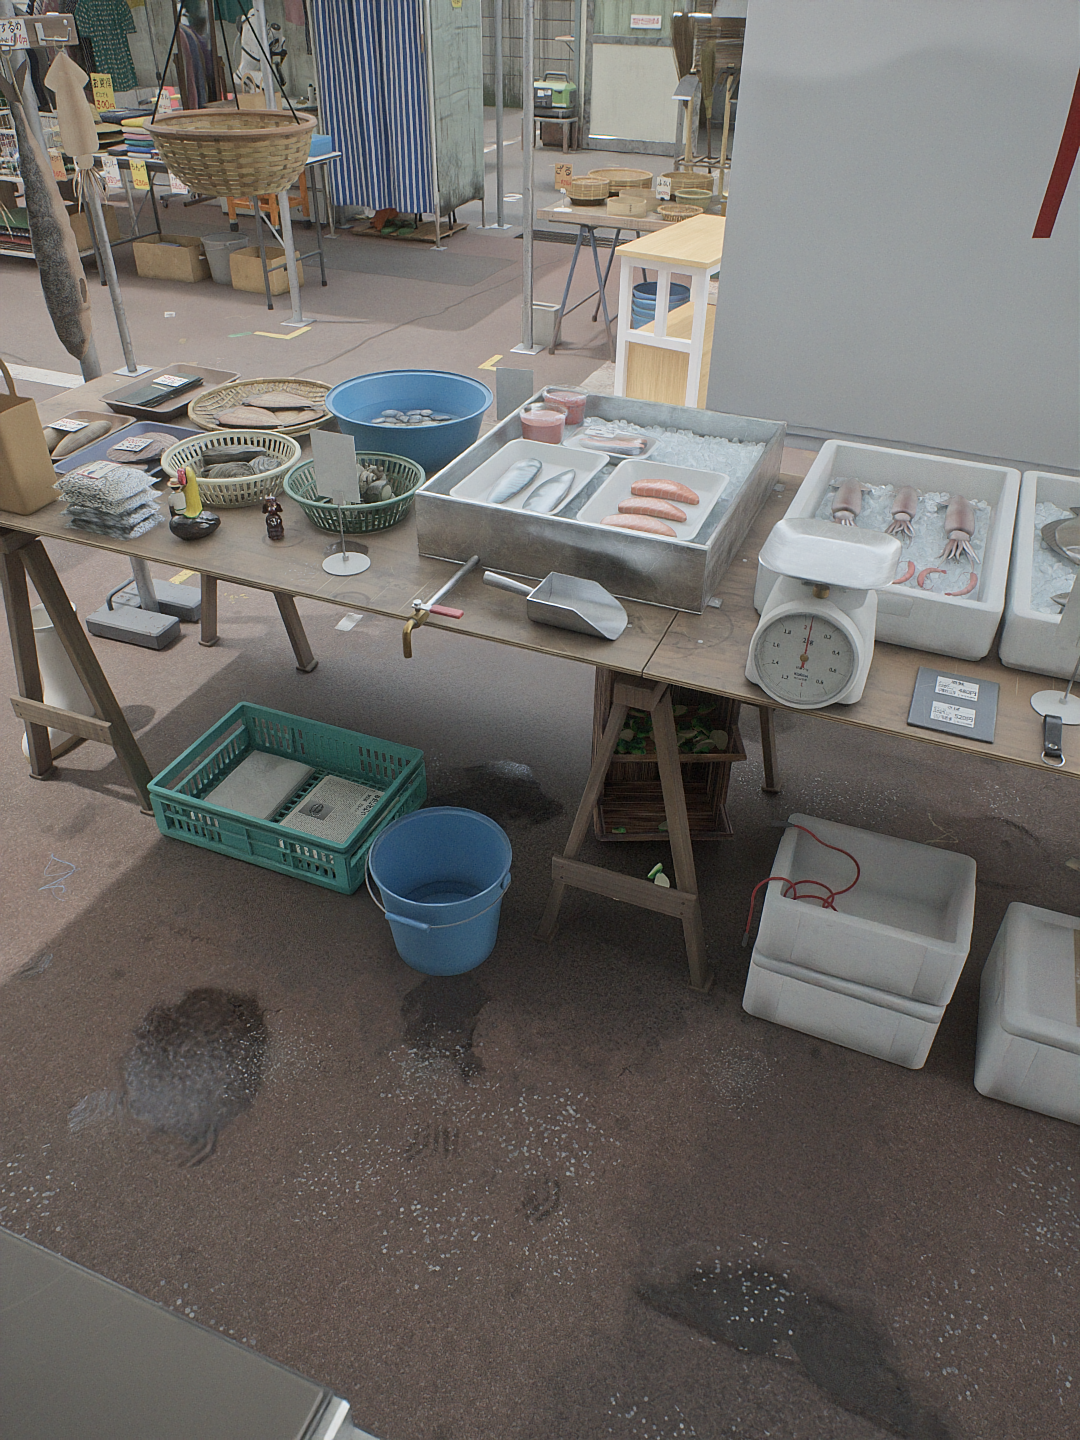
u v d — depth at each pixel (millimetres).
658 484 1929
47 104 7446
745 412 2441
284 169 1321
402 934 2057
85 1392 718
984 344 2164
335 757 2581
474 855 2201
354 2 6434
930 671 1623
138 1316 758
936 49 1924
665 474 1976
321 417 2453
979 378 2204
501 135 7355
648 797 2549
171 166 1310
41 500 2039
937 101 1967
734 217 2217
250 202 7749
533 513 1778
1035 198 1991
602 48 10135
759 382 2389
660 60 10005
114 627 3062
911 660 1658
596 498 1855
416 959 2092
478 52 6984
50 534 1964
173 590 3225
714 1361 1546
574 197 4982
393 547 1938
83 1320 755
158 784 2366
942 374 2228
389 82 6643
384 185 7073
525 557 1828
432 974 2111
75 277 2326
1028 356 2144
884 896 2034
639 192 5082
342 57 6682
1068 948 1918
